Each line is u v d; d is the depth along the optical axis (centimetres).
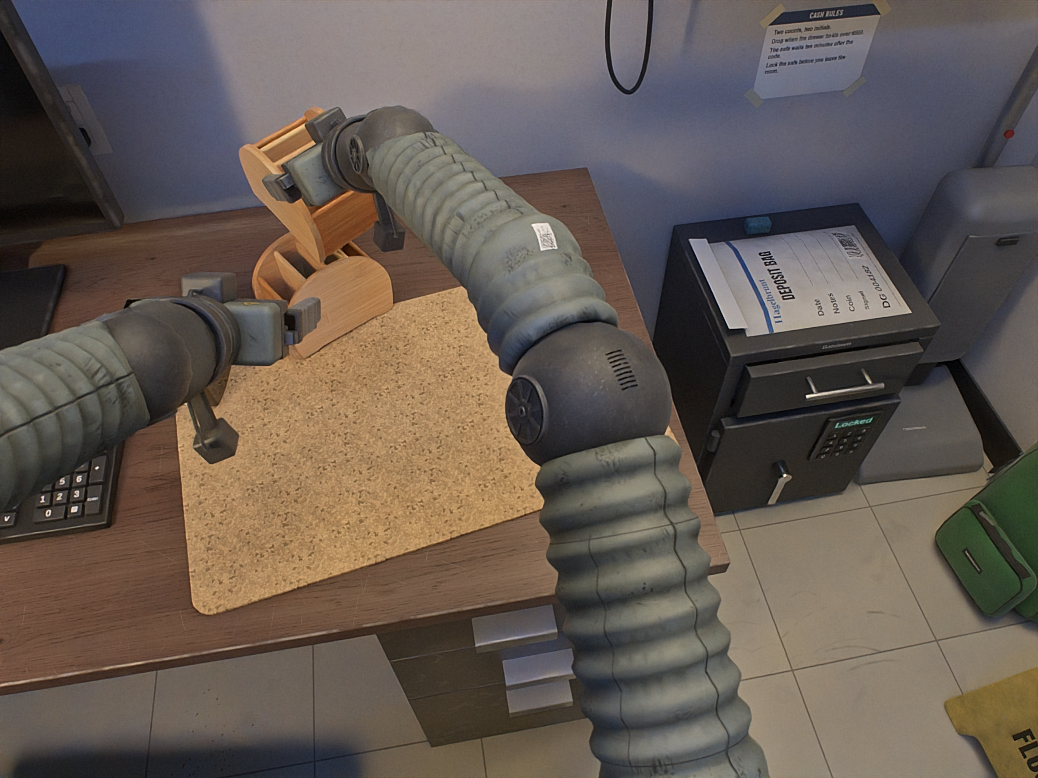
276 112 114.5
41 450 34.8
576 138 127.8
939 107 135.9
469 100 118.8
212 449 56.6
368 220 92.1
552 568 81.5
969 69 130.4
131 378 42.3
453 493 86.6
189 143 115.9
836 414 140.7
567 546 39.9
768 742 138.5
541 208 117.6
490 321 45.3
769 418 138.9
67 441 36.6
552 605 90.3
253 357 59.0
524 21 110.3
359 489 87.1
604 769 39.6
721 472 150.5
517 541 83.4
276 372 97.7
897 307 130.7
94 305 105.9
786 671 146.3
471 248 47.1
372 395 95.3
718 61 121.0
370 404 94.4
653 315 167.5
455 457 89.6
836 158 141.2
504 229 45.7
